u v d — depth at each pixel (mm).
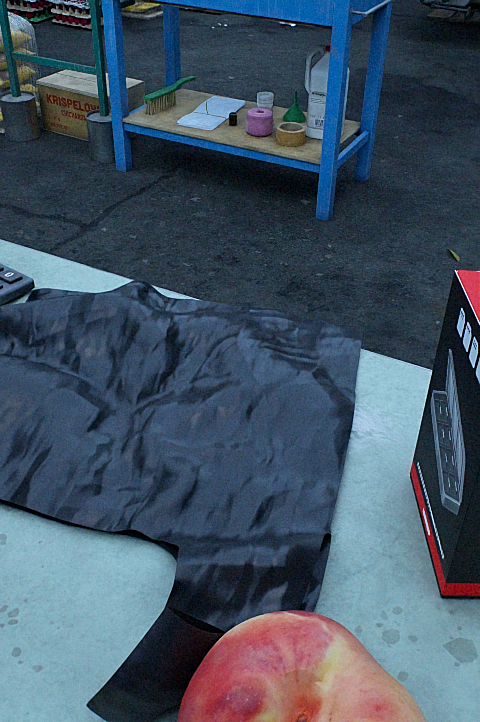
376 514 431
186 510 424
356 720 256
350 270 2240
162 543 409
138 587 388
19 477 437
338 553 408
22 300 604
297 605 365
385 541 416
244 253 2309
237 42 4255
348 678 270
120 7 2473
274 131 2592
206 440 464
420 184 2748
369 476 455
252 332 544
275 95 3525
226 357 522
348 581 394
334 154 2354
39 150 2929
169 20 2772
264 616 296
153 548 408
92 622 372
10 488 432
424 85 3691
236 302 2086
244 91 3563
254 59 3992
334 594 387
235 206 2571
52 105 3015
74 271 642
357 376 534
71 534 415
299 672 271
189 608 363
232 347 530
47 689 344
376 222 2496
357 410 504
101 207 2543
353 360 544
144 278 2178
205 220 2482
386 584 393
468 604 385
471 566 370
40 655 357
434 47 4250
